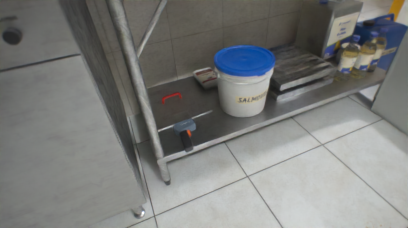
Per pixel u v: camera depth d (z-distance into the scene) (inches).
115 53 47.91
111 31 45.18
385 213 35.50
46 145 21.79
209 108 45.39
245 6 53.38
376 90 59.62
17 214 25.17
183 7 47.98
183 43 52.60
